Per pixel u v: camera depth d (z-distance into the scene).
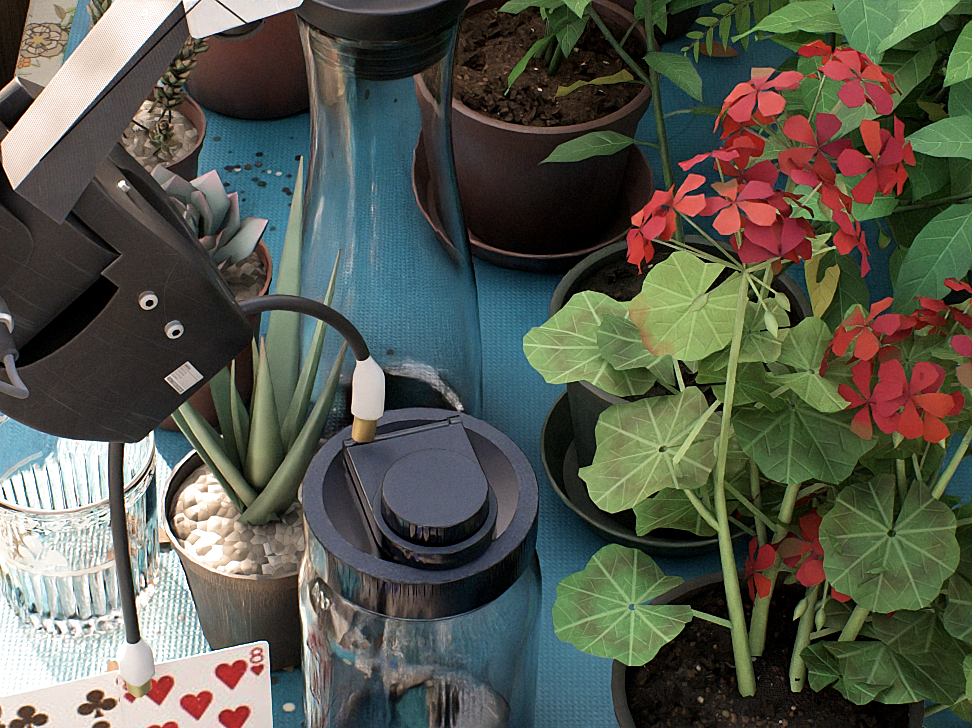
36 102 0.752
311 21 0.995
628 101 1.244
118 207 0.776
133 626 0.954
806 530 0.945
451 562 0.911
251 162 1.358
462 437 0.951
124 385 0.823
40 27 1.445
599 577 0.943
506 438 0.965
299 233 1.037
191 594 1.097
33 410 0.811
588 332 0.977
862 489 0.919
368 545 0.923
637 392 0.954
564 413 1.199
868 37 0.911
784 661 0.981
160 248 0.790
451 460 0.925
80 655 1.106
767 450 0.891
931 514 0.912
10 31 1.720
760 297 0.832
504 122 1.218
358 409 0.926
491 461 0.955
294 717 1.083
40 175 0.743
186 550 1.057
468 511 0.907
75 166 0.745
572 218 1.279
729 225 0.806
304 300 0.878
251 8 0.727
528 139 1.221
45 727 0.995
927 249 0.901
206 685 1.006
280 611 1.061
